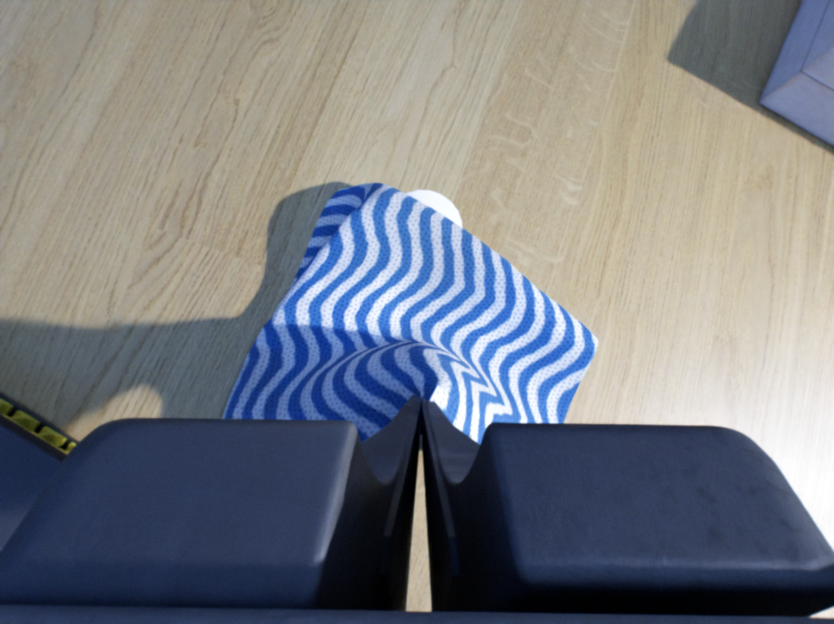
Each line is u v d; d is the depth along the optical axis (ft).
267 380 0.604
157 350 0.661
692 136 0.832
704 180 0.818
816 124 0.839
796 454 0.743
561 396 0.698
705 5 0.890
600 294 0.755
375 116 0.767
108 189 0.695
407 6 0.813
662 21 0.871
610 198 0.790
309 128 0.750
